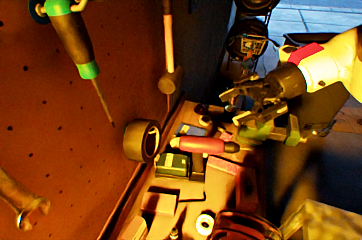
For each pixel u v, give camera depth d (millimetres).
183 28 892
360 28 394
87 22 319
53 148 307
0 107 224
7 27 214
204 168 799
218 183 759
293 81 412
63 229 368
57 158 318
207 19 1367
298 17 5043
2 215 252
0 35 209
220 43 2447
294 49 453
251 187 669
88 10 316
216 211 682
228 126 986
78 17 238
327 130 1963
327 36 1870
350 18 4946
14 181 212
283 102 400
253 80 494
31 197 234
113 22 381
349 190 1620
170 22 516
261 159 839
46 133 289
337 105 1759
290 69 418
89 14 320
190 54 1115
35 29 243
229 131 960
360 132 2088
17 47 228
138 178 711
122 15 403
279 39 3986
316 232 723
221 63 3114
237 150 651
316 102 1733
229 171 780
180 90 1070
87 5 312
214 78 2573
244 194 651
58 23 230
